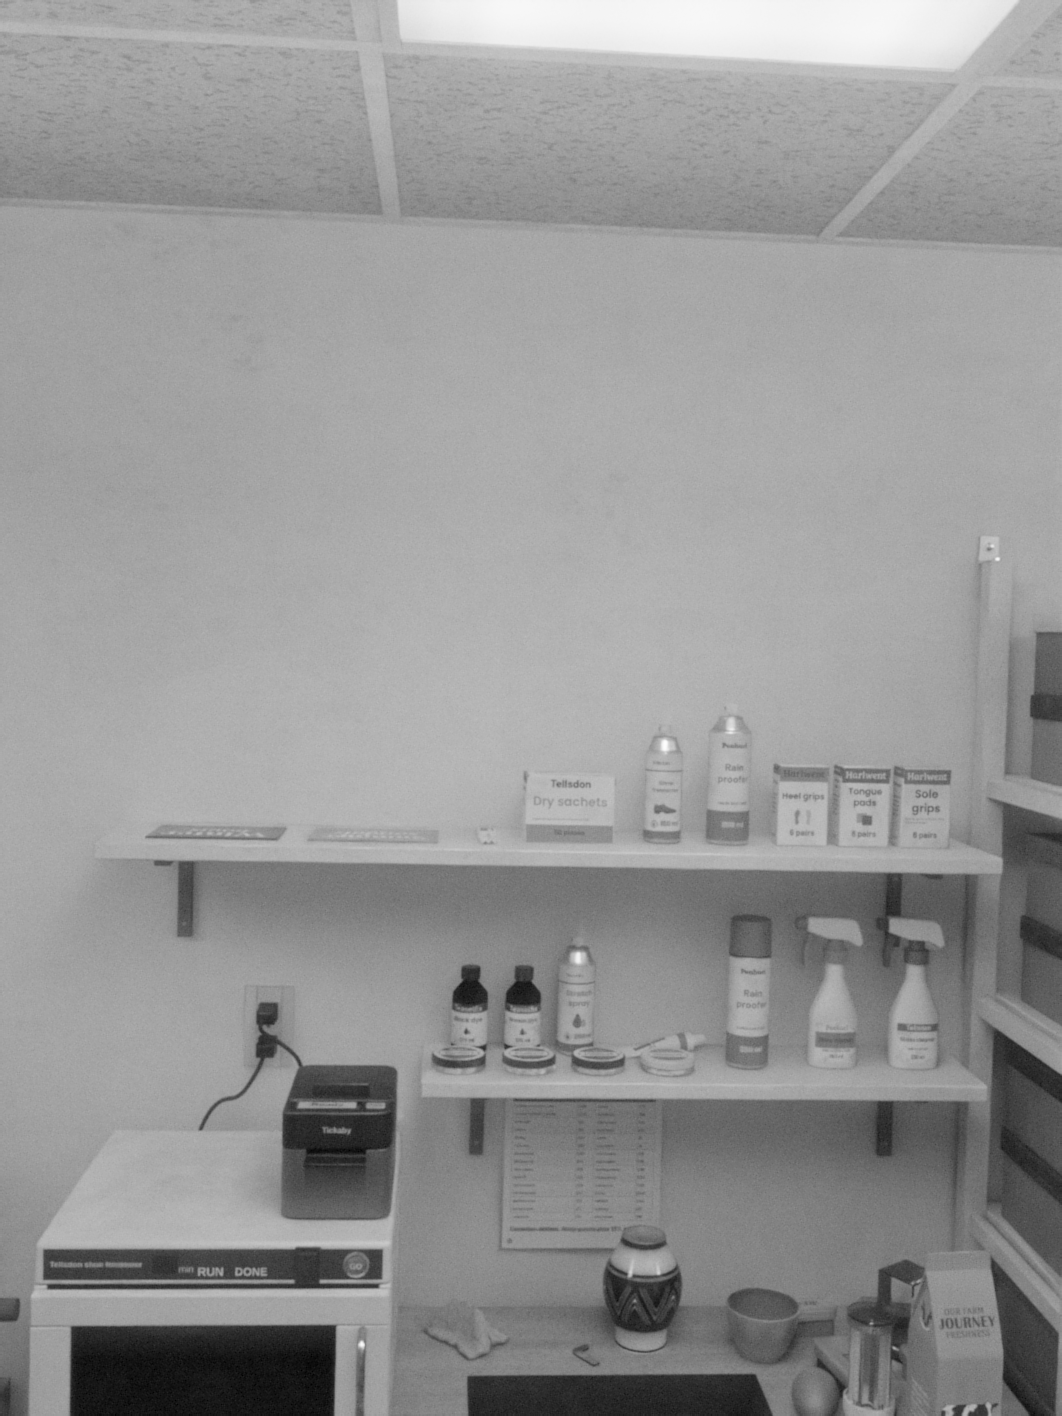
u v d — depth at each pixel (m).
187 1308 1.590
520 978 1.990
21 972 2.004
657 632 2.041
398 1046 2.043
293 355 1.991
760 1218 2.089
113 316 1.973
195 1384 1.761
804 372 2.039
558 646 2.033
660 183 1.800
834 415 2.044
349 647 2.014
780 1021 2.078
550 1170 2.053
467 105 1.555
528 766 2.038
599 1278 2.077
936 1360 1.609
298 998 2.031
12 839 1.996
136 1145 1.902
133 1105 2.023
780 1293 1.962
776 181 1.780
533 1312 2.032
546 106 1.551
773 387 2.037
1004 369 2.057
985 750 2.023
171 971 2.018
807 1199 2.092
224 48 1.421
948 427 2.055
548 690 2.035
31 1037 2.009
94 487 1.982
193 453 1.988
